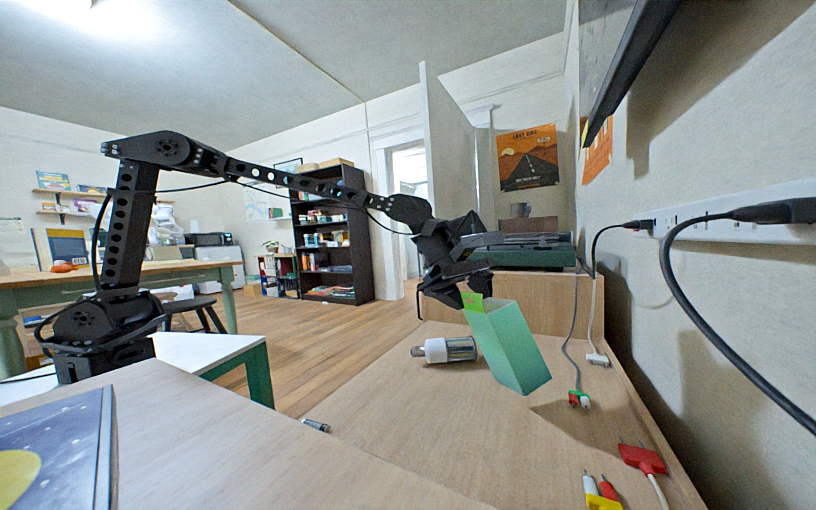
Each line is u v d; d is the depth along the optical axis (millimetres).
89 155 2716
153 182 421
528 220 1076
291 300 2728
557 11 1526
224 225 3848
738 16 229
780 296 195
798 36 177
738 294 236
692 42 297
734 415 245
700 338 295
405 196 384
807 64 171
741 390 236
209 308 1342
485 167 1992
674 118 340
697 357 302
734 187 238
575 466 257
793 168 182
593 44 393
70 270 1005
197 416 141
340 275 2810
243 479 102
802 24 174
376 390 401
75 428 120
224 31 1574
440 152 1399
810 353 174
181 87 2105
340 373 1175
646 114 428
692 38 297
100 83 2014
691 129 303
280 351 1443
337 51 1776
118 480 104
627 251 538
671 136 349
